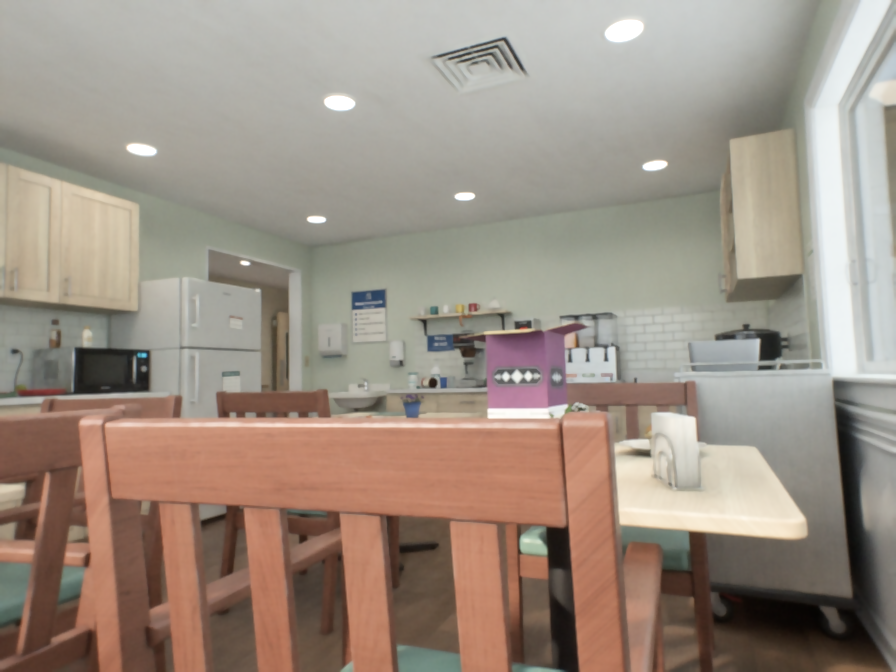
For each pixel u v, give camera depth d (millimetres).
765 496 992
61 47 2622
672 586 1644
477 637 504
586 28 2546
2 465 817
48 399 2012
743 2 2416
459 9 2391
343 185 4470
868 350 2417
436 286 5834
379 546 531
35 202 3528
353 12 2395
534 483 468
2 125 3382
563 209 5264
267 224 5521
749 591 2160
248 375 4431
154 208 4646
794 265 3034
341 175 4253
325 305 6351
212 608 755
